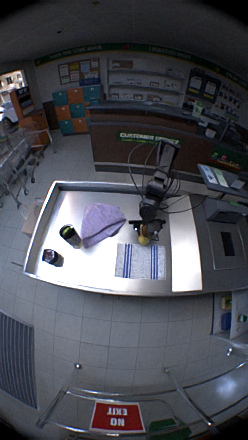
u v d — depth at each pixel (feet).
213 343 2.908
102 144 5.415
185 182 6.735
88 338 3.323
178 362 2.718
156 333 3.422
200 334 3.218
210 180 2.003
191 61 3.606
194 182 6.784
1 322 3.079
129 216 2.520
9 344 2.640
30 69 3.918
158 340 3.281
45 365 2.507
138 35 2.145
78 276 1.976
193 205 2.478
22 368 2.145
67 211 2.562
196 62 3.538
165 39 2.128
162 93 6.499
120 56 4.271
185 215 2.418
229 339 2.131
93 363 2.815
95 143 5.378
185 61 3.772
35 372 2.205
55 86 6.104
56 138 9.333
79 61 4.470
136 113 4.076
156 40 2.495
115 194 2.773
